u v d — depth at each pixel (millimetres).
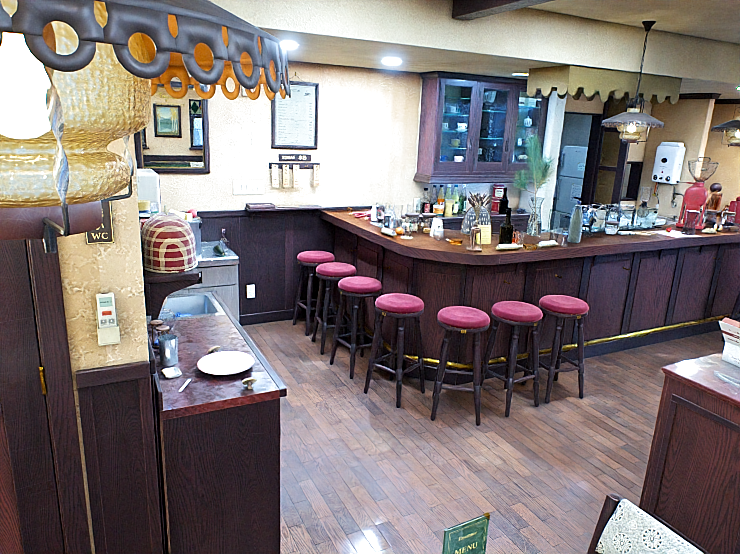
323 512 2660
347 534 2526
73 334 1653
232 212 4689
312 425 3415
